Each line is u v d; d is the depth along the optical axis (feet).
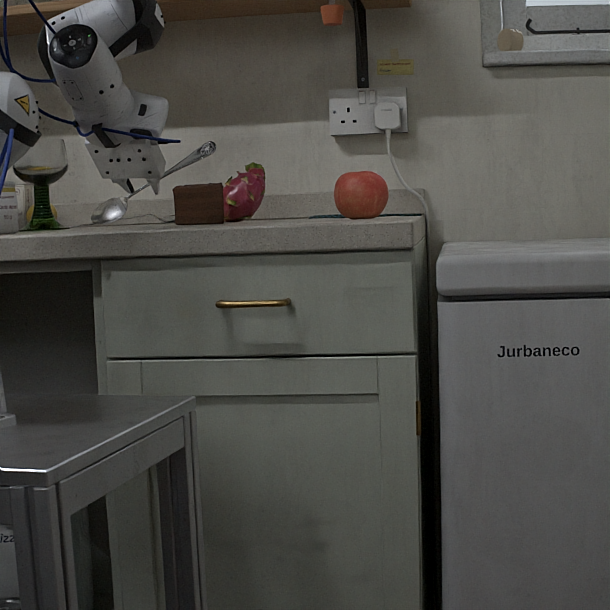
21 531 3.234
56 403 4.340
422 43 6.948
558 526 5.109
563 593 5.135
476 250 5.467
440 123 6.977
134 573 5.527
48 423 3.925
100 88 4.986
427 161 7.010
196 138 7.203
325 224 5.194
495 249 5.506
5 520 3.252
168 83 7.194
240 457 5.414
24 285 7.356
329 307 5.261
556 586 5.136
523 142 6.912
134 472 3.831
